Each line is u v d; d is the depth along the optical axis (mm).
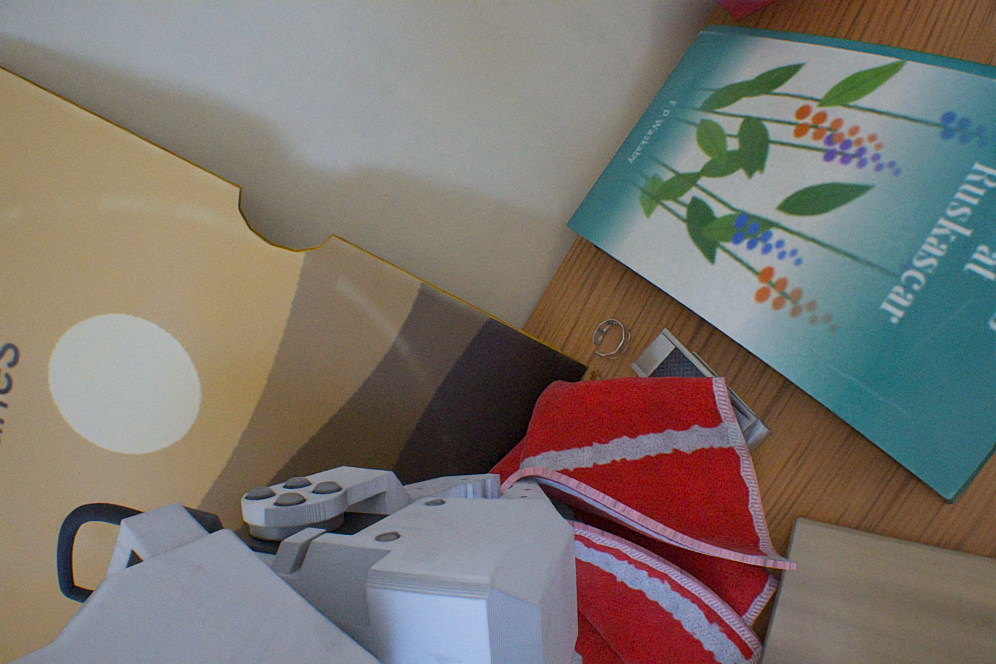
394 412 226
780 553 163
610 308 258
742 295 178
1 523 176
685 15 272
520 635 66
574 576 97
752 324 172
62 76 147
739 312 177
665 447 191
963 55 158
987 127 127
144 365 180
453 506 100
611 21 251
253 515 90
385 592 68
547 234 292
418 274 262
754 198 186
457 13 212
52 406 171
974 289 121
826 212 162
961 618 108
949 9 165
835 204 160
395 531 86
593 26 247
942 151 136
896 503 141
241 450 207
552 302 291
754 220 183
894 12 184
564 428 219
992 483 122
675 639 168
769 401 184
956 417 116
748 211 186
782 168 180
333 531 98
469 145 245
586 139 277
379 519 105
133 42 155
